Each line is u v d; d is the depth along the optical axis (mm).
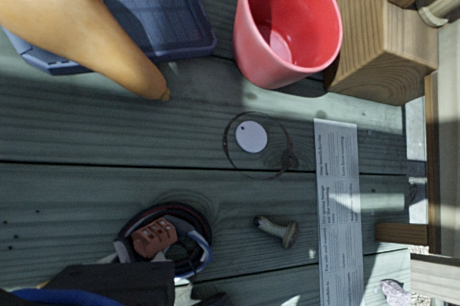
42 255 257
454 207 353
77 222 268
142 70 253
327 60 303
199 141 323
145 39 278
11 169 245
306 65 345
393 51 312
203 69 322
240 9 264
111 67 240
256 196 362
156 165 302
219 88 332
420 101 1645
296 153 390
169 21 289
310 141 401
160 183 304
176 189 312
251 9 319
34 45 238
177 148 311
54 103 257
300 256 399
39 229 255
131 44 244
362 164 453
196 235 308
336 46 307
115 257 263
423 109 1665
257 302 367
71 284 191
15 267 248
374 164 466
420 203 1671
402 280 512
